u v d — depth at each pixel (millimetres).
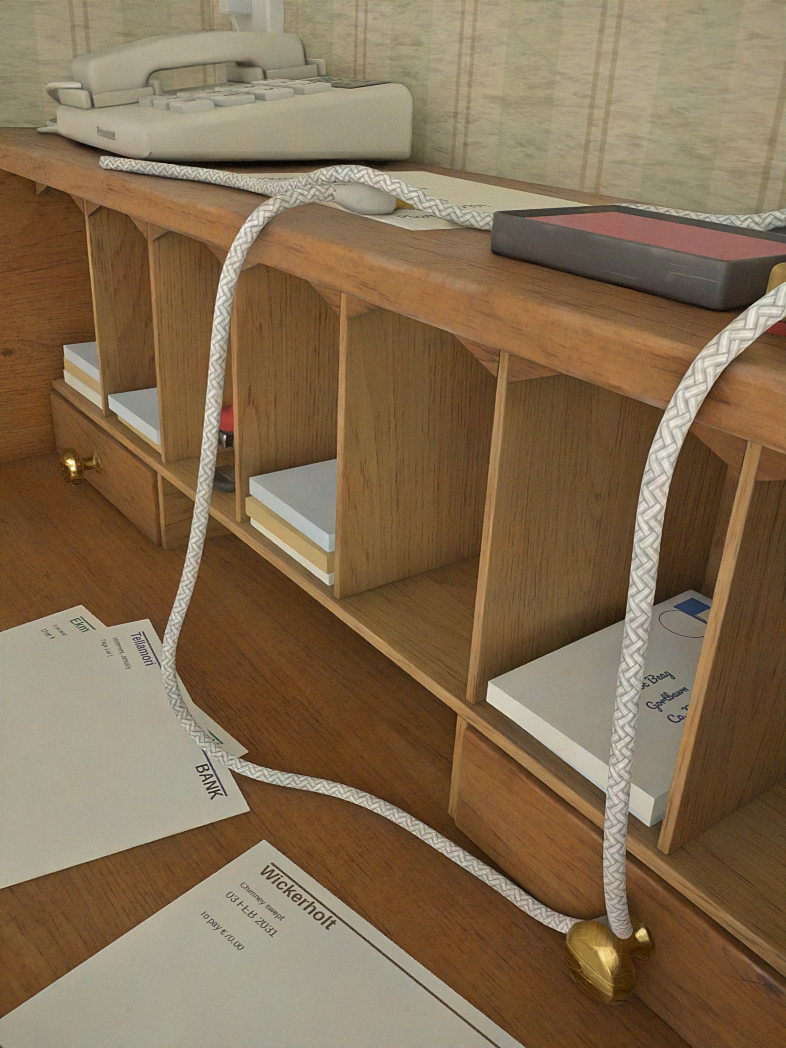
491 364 411
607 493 481
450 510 596
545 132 634
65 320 902
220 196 488
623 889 324
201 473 461
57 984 408
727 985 370
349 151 646
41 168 636
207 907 448
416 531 585
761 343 265
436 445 567
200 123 586
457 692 489
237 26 847
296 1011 402
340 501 539
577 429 447
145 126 570
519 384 411
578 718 435
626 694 287
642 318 286
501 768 458
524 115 645
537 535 459
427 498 580
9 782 516
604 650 487
